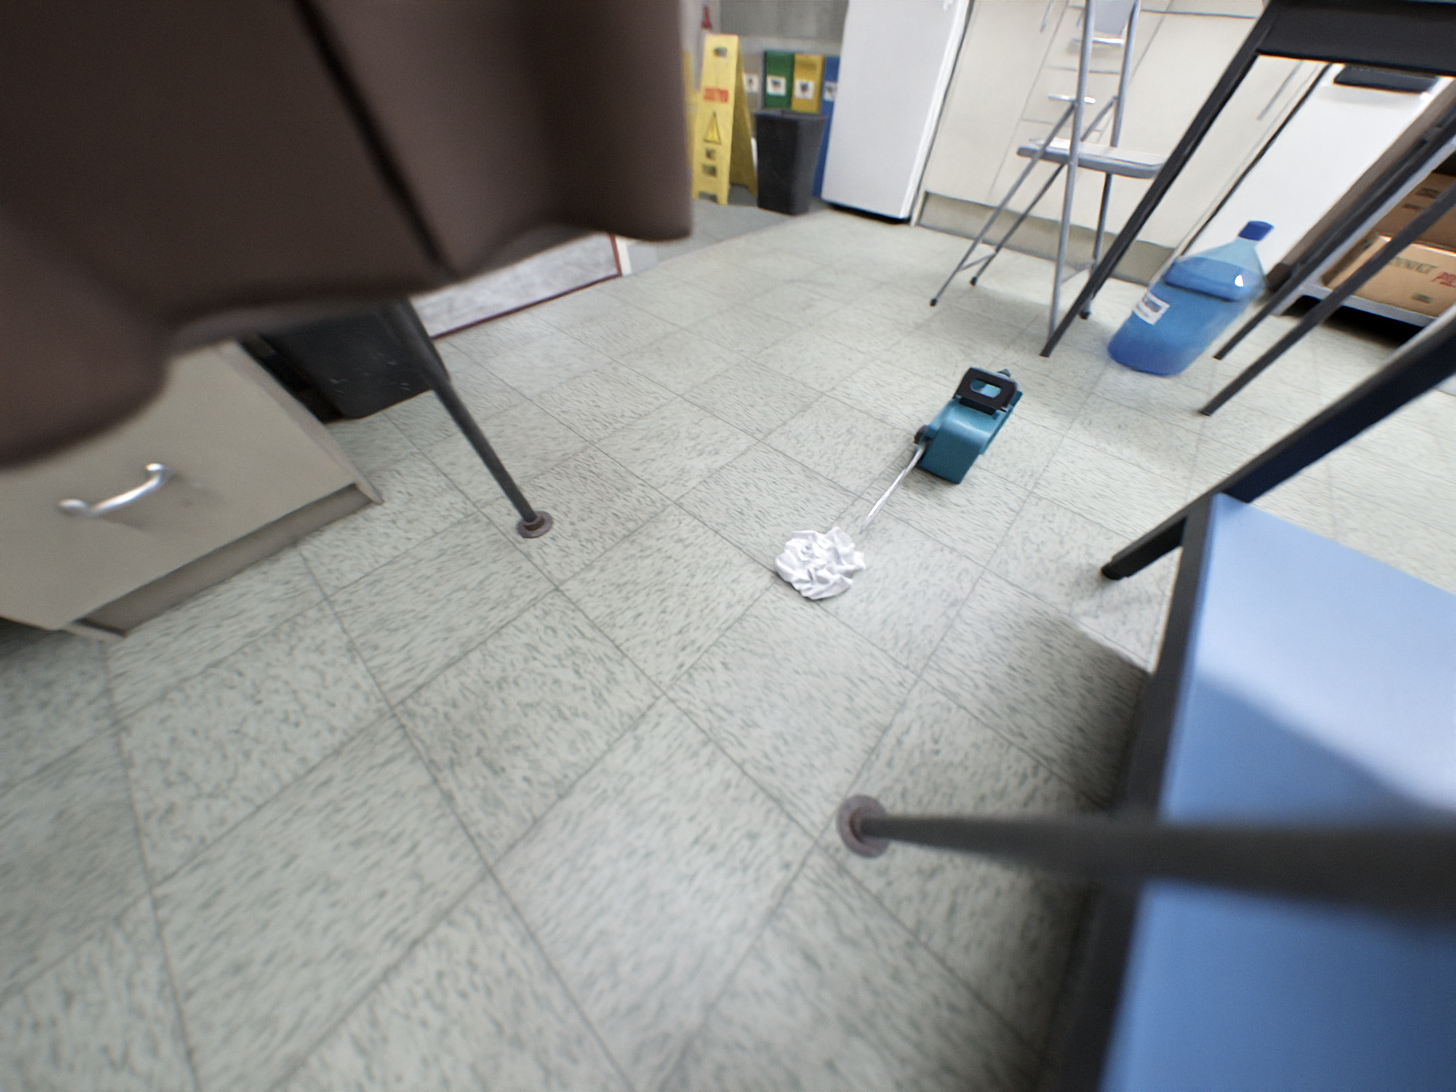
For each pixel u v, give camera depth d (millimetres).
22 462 176
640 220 340
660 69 277
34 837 461
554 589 695
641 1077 375
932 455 861
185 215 208
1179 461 965
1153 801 341
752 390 1086
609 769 532
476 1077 370
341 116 195
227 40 167
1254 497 536
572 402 1030
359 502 787
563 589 695
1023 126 1593
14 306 157
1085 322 1432
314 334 812
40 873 441
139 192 195
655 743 553
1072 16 1347
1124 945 285
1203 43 1220
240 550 684
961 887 469
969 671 629
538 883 459
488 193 291
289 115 190
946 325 1370
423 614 659
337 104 192
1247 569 475
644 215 338
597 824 495
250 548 693
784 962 427
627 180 317
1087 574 750
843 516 818
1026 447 975
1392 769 343
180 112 181
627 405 1028
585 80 274
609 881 463
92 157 180
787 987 415
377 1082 365
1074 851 175
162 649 608
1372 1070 237
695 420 997
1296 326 894
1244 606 443
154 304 220
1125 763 555
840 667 627
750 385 1101
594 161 312
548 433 951
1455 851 80
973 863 483
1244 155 1302
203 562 654
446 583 696
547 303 1379
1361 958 268
